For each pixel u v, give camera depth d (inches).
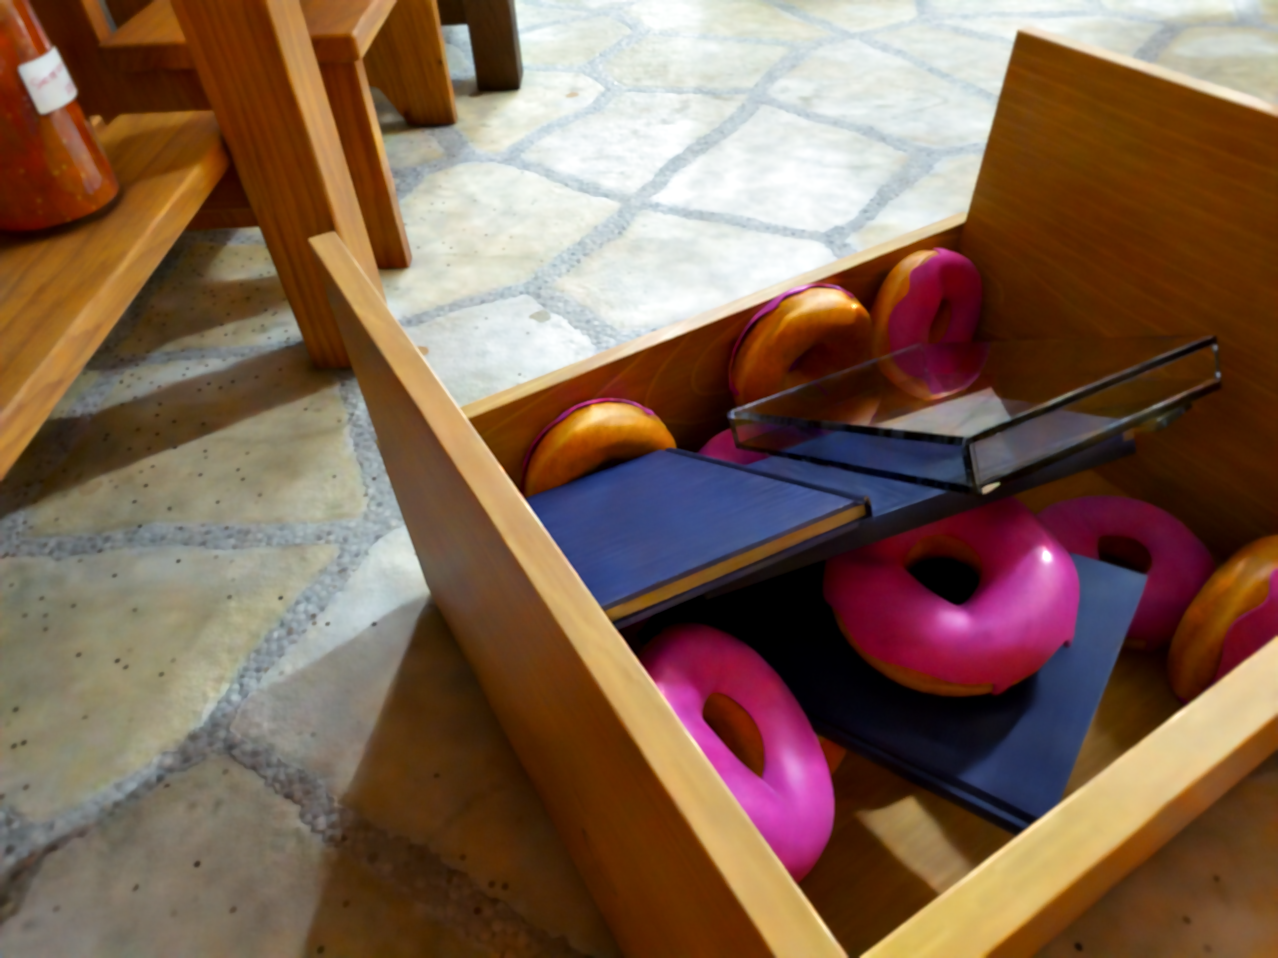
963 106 41.20
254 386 27.51
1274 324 17.11
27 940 15.79
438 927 15.69
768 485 14.30
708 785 6.95
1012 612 12.81
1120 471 21.74
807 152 38.24
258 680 19.63
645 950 12.11
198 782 17.90
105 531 23.18
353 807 17.38
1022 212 21.22
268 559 22.22
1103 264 19.86
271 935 15.68
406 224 34.89
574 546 13.94
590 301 30.29
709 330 20.19
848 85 43.66
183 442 25.68
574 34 50.87
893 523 12.81
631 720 7.39
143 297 31.68
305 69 22.25
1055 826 6.60
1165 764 6.92
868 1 53.20
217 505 23.71
